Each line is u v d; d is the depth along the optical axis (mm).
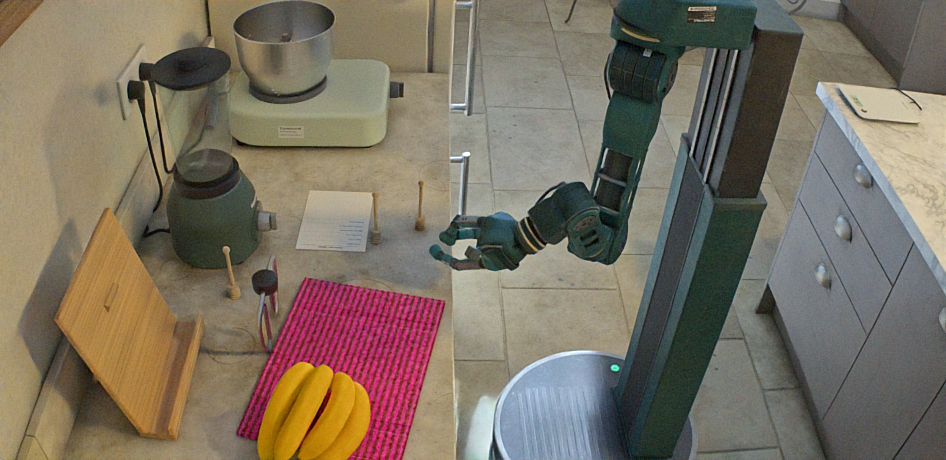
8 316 952
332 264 1447
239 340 1286
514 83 3866
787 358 2531
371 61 1865
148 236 1455
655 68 1305
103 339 1049
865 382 1901
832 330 2115
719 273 1525
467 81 2104
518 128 3547
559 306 2689
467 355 2496
